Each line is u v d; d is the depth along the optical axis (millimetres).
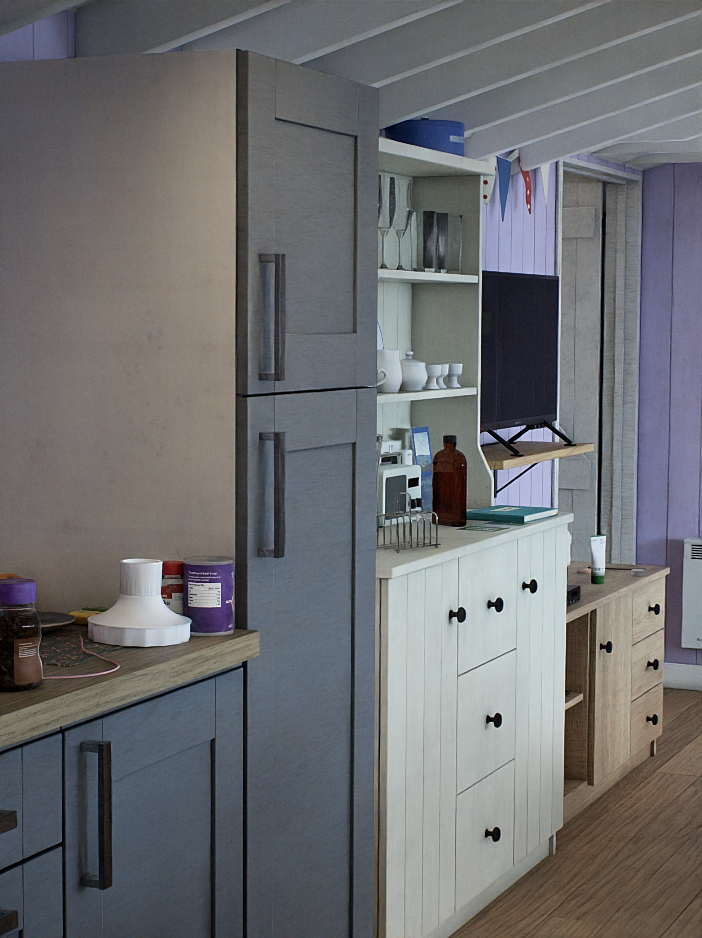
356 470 3226
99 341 2937
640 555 7151
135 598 2740
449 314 4907
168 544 2914
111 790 2453
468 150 5304
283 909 3042
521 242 5810
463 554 4111
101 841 2443
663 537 7110
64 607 2997
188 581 2811
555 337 5665
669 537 7101
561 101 4813
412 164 4526
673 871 4763
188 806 2736
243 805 2896
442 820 4089
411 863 3932
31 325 2985
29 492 3008
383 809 3803
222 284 2846
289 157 2959
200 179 2848
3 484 3026
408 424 4955
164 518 2914
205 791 2782
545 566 4682
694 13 4238
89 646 2700
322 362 3083
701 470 7035
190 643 2744
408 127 4645
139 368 2913
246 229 2826
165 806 2673
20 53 3314
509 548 4427
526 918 4383
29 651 2388
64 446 2976
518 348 5358
